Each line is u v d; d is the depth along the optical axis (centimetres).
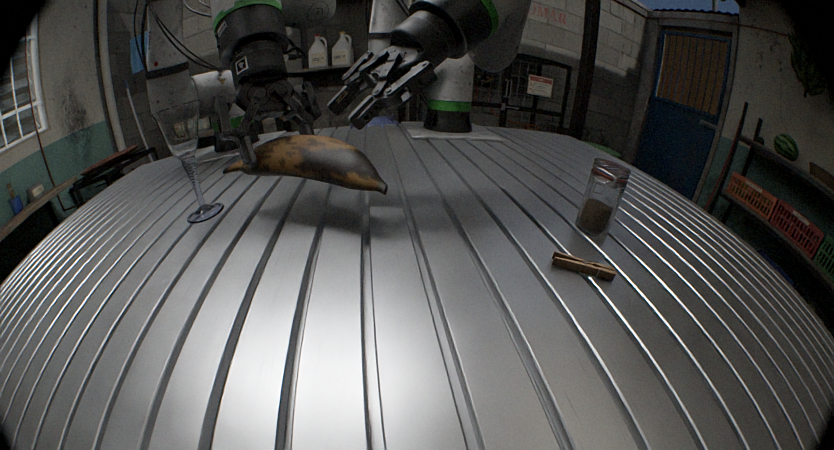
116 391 11.5
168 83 40.7
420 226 31.4
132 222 33.4
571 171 54.1
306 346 17.8
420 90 26.1
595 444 11.6
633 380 14.7
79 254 24.9
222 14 20.1
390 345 18.3
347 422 13.6
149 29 29.0
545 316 20.4
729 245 31.9
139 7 87.9
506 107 179.1
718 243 32.1
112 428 8.9
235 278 23.1
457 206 35.9
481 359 17.3
